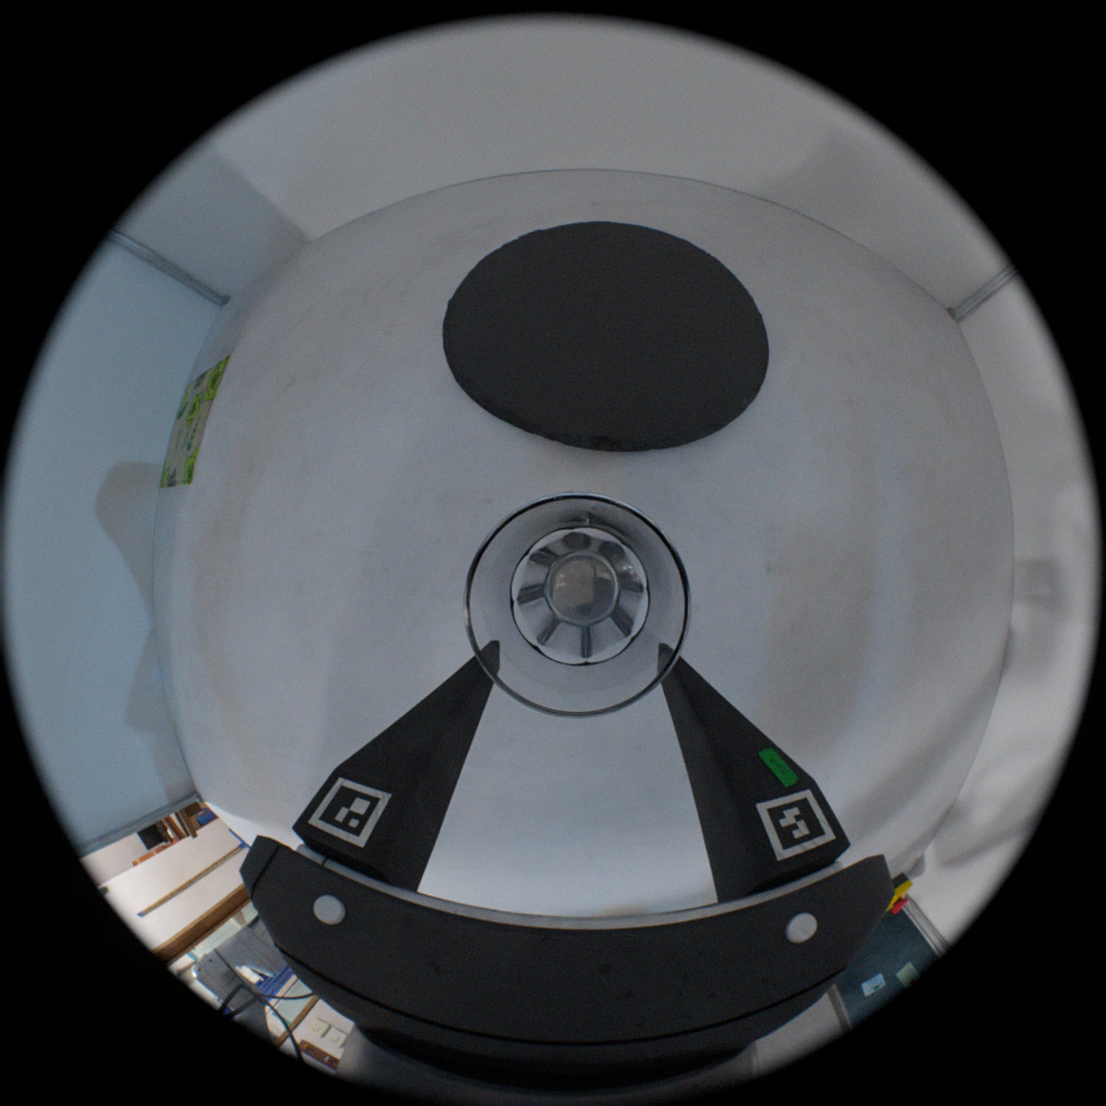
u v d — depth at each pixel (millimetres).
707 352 210
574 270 223
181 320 250
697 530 232
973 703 163
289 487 281
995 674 150
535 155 215
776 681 222
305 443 279
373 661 265
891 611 204
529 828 247
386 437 264
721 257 223
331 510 272
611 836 238
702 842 226
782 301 216
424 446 259
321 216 252
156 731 297
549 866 245
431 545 257
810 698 217
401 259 270
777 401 221
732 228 218
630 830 236
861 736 205
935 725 182
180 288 192
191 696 327
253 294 324
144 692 292
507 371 230
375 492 265
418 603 259
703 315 210
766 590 225
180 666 332
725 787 59
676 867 229
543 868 245
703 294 209
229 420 306
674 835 230
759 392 224
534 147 198
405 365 263
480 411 253
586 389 223
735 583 228
